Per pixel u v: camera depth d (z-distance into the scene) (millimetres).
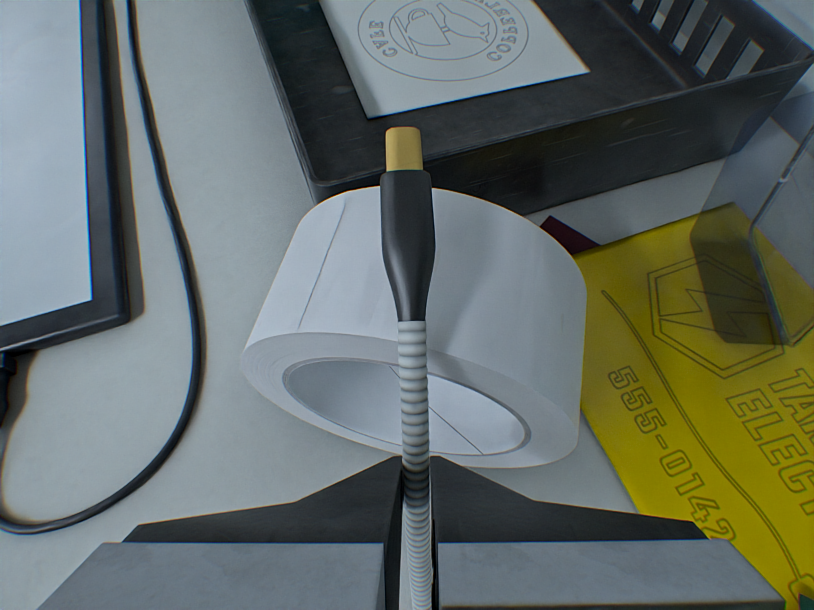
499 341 123
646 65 335
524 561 62
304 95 318
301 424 216
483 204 141
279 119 312
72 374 227
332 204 152
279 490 203
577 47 344
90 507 196
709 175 290
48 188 270
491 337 123
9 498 200
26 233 255
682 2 306
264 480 204
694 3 368
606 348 233
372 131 301
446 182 223
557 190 261
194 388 221
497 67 331
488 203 141
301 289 136
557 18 362
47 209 263
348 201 148
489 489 93
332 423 193
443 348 118
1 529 192
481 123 305
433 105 312
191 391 219
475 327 123
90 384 225
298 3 370
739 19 275
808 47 247
